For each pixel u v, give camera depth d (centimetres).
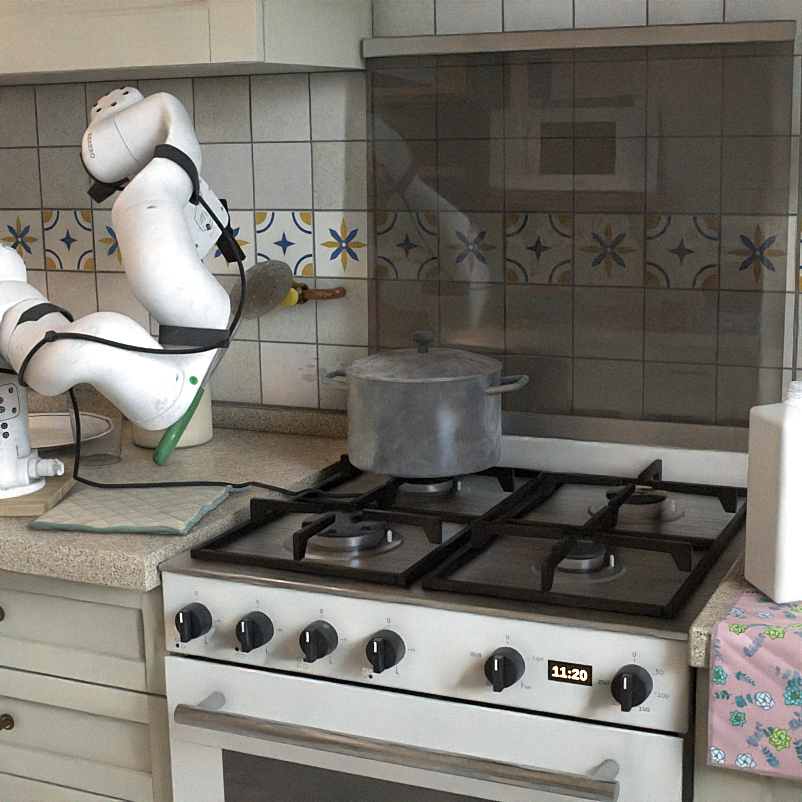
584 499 177.7
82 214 222.1
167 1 172.3
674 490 168.7
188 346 161.5
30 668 168.1
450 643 141.5
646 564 151.1
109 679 163.2
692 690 133.6
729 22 171.0
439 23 191.4
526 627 137.6
